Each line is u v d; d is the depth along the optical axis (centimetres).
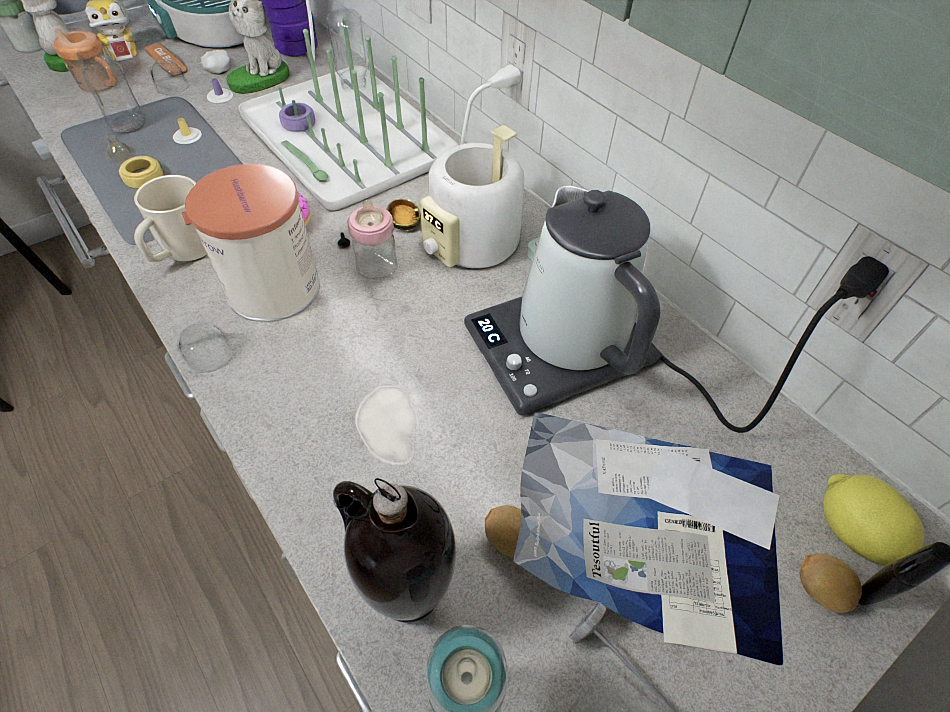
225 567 153.9
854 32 24.0
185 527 160.0
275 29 123.4
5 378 187.3
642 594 62.7
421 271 90.3
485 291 88.0
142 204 86.1
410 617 54.7
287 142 107.4
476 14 91.9
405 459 71.6
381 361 80.1
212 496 165.2
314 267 85.3
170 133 108.8
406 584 48.4
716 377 79.5
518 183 82.9
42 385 186.0
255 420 74.4
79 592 150.1
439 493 69.1
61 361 191.4
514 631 60.4
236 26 111.3
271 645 143.3
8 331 198.2
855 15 23.7
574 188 71.5
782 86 27.1
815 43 25.3
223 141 108.2
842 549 66.1
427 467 71.0
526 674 58.2
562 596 62.5
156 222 84.1
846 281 60.0
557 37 80.8
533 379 76.2
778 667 59.0
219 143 107.4
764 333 76.2
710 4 28.0
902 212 56.8
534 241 92.0
